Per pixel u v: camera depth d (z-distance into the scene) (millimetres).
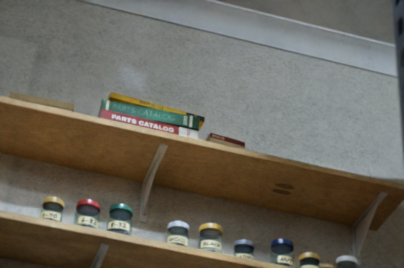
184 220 2797
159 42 3148
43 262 2578
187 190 2843
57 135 2662
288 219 2900
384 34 3298
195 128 2692
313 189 2800
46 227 2430
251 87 3150
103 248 2490
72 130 2639
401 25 1221
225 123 3037
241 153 2682
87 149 2707
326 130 3137
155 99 3013
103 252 2507
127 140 2661
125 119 2648
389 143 3181
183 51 3155
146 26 3171
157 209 2792
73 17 3106
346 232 2933
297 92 3194
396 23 1210
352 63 3327
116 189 2791
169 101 3024
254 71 3193
